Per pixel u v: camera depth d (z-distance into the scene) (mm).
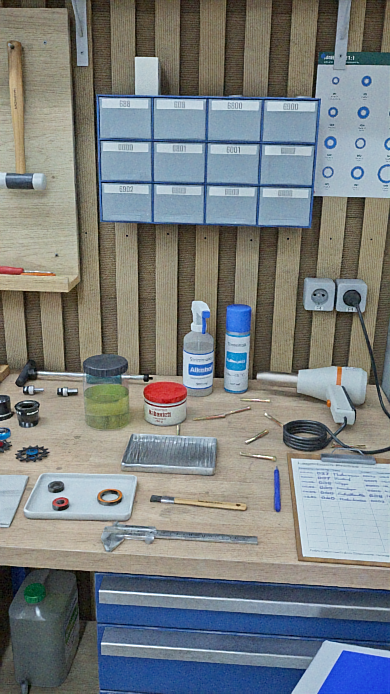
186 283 1505
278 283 1475
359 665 806
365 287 1411
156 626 1008
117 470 1127
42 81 1330
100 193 1288
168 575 915
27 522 973
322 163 1380
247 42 1313
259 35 1307
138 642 981
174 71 1341
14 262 1463
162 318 1522
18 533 947
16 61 1291
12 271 1435
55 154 1377
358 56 1307
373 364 1375
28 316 1564
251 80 1336
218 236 1449
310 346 1520
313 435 1271
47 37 1302
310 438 1195
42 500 1026
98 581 982
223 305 1520
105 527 955
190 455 1157
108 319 1552
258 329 1534
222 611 984
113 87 1360
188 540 938
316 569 893
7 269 1432
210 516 998
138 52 1348
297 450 1210
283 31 1315
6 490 1044
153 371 1589
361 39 1297
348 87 1327
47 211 1419
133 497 1024
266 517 998
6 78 1333
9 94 1343
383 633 977
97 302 1521
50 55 1313
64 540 933
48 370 1588
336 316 1510
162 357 1555
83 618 1861
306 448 1202
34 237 1441
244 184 1262
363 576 892
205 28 1310
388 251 1448
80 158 1413
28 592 1482
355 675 791
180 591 948
